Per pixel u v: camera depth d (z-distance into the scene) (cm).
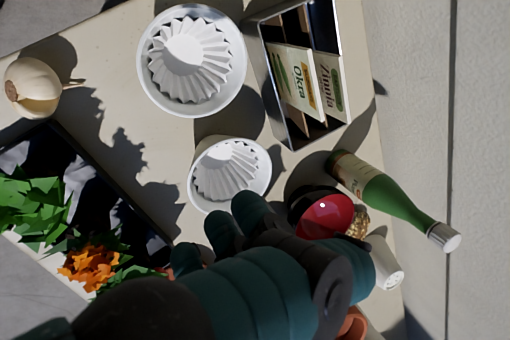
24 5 87.5
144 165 36.2
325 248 5.7
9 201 22.7
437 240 31.8
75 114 30.9
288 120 41.2
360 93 44.7
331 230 47.6
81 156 30.0
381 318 79.4
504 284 44.9
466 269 51.1
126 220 37.8
